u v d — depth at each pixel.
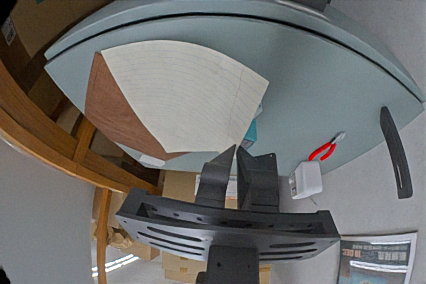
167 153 0.412
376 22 0.221
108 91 0.182
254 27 0.112
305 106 0.207
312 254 0.083
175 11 0.105
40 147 0.156
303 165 0.402
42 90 0.455
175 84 0.171
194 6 0.102
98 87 0.171
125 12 0.093
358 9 0.275
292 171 0.529
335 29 0.100
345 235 0.429
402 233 0.169
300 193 0.415
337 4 0.383
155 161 0.461
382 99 0.152
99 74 0.149
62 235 0.240
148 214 0.097
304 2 0.124
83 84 0.161
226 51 0.139
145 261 2.969
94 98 0.192
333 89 0.166
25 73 0.156
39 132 0.155
